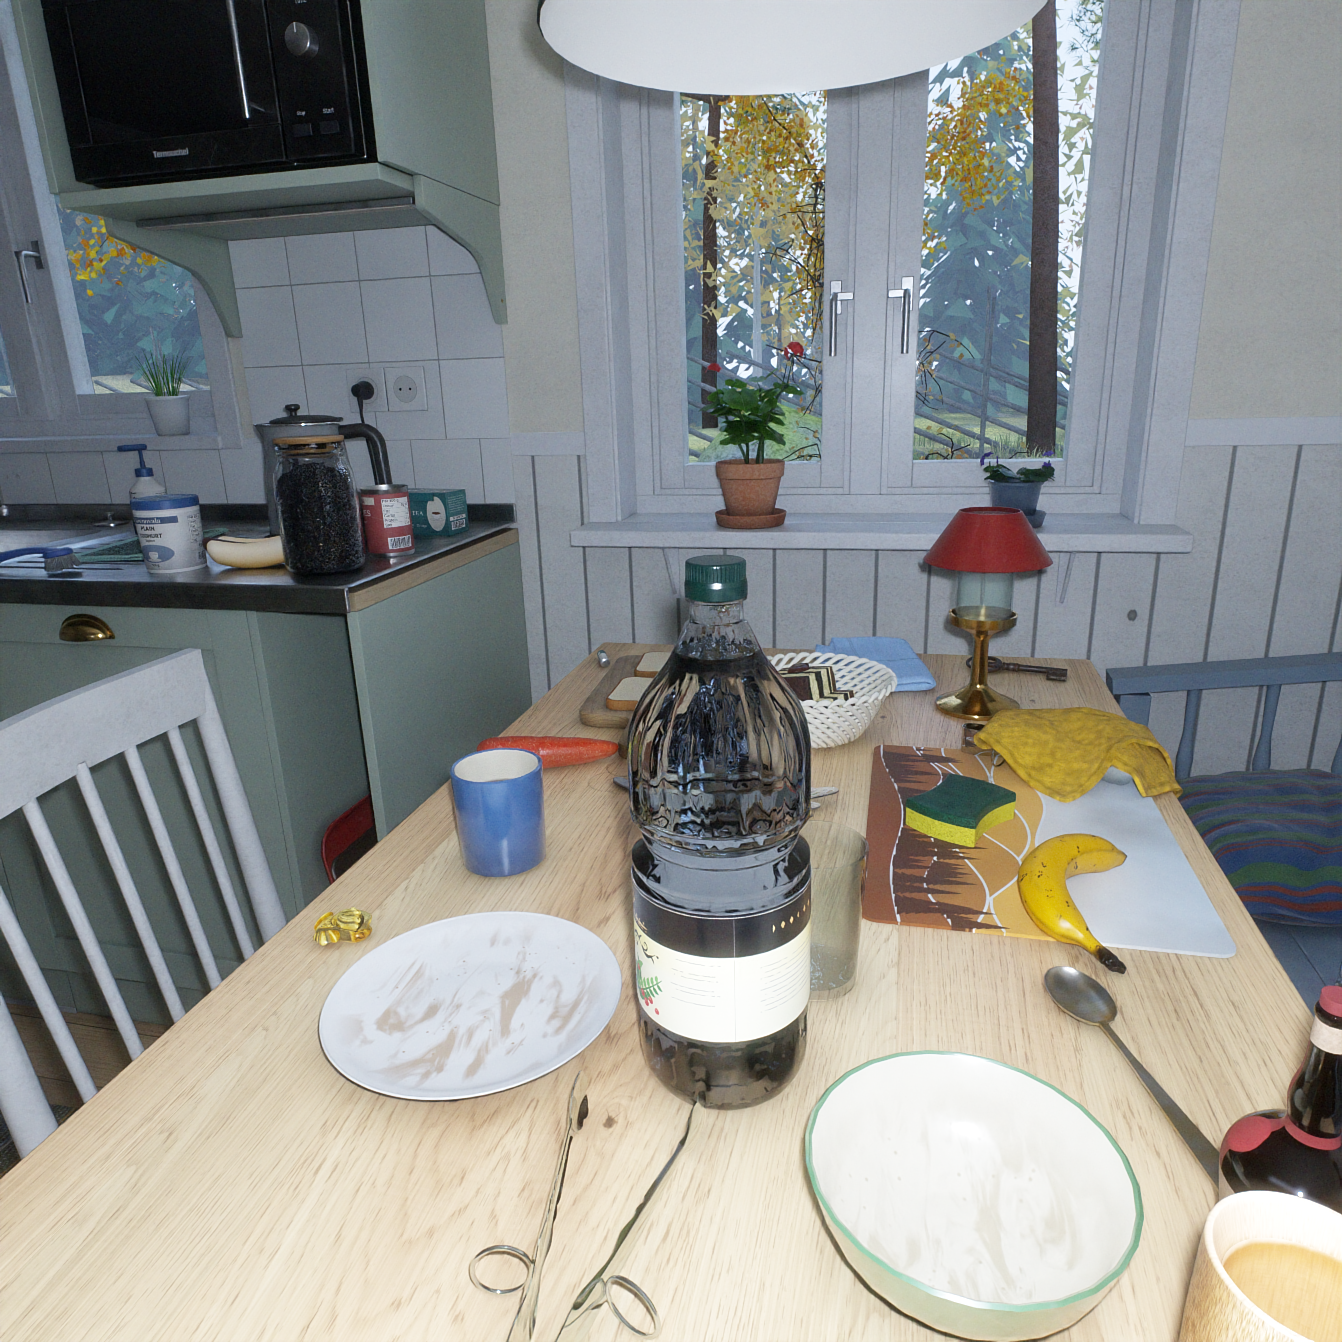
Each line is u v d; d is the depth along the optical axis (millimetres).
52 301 2154
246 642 1416
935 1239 458
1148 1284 438
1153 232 1557
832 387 1804
